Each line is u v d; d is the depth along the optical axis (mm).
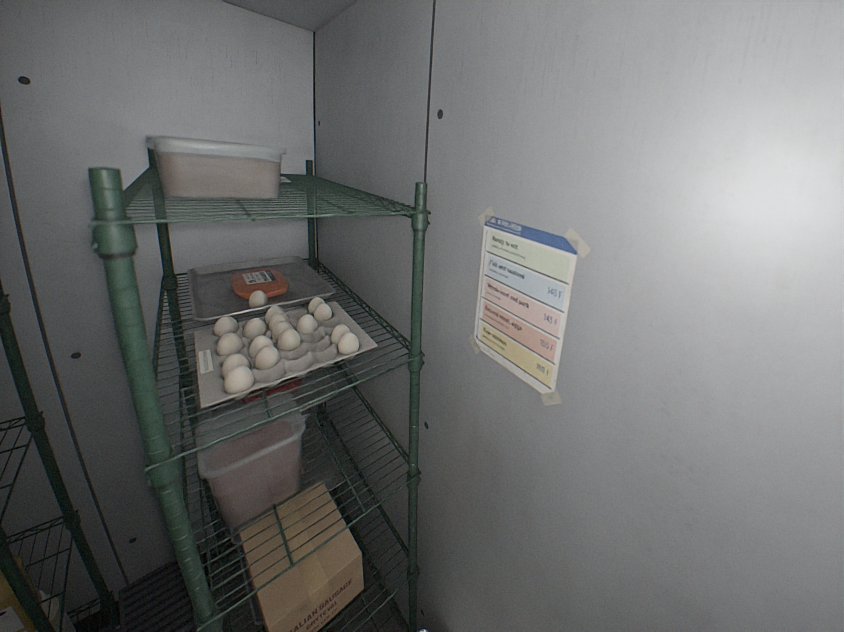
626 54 371
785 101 278
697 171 332
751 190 301
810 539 286
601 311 423
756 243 302
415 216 645
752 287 307
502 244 539
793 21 268
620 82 379
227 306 811
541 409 513
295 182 902
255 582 683
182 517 426
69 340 805
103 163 801
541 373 504
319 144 1173
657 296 371
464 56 568
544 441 514
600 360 430
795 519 294
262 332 678
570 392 470
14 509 744
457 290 642
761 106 290
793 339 288
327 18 996
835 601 273
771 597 310
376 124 830
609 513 440
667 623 391
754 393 312
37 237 730
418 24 661
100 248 322
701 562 358
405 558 982
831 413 272
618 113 385
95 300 835
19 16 636
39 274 743
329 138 1091
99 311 845
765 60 284
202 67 918
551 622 542
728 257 319
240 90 1001
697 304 342
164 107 873
